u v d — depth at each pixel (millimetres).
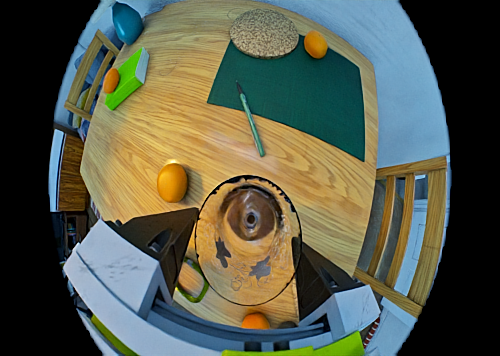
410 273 552
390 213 325
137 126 268
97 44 255
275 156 248
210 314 224
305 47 255
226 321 221
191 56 278
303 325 63
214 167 250
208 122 258
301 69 260
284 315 219
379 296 814
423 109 194
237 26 269
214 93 261
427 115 187
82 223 885
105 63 366
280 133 251
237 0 298
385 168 386
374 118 247
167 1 327
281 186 243
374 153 240
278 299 223
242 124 255
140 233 51
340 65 260
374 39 207
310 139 248
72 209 697
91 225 1015
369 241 895
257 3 293
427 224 148
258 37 262
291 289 224
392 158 552
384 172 389
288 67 261
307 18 282
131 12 217
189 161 253
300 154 246
